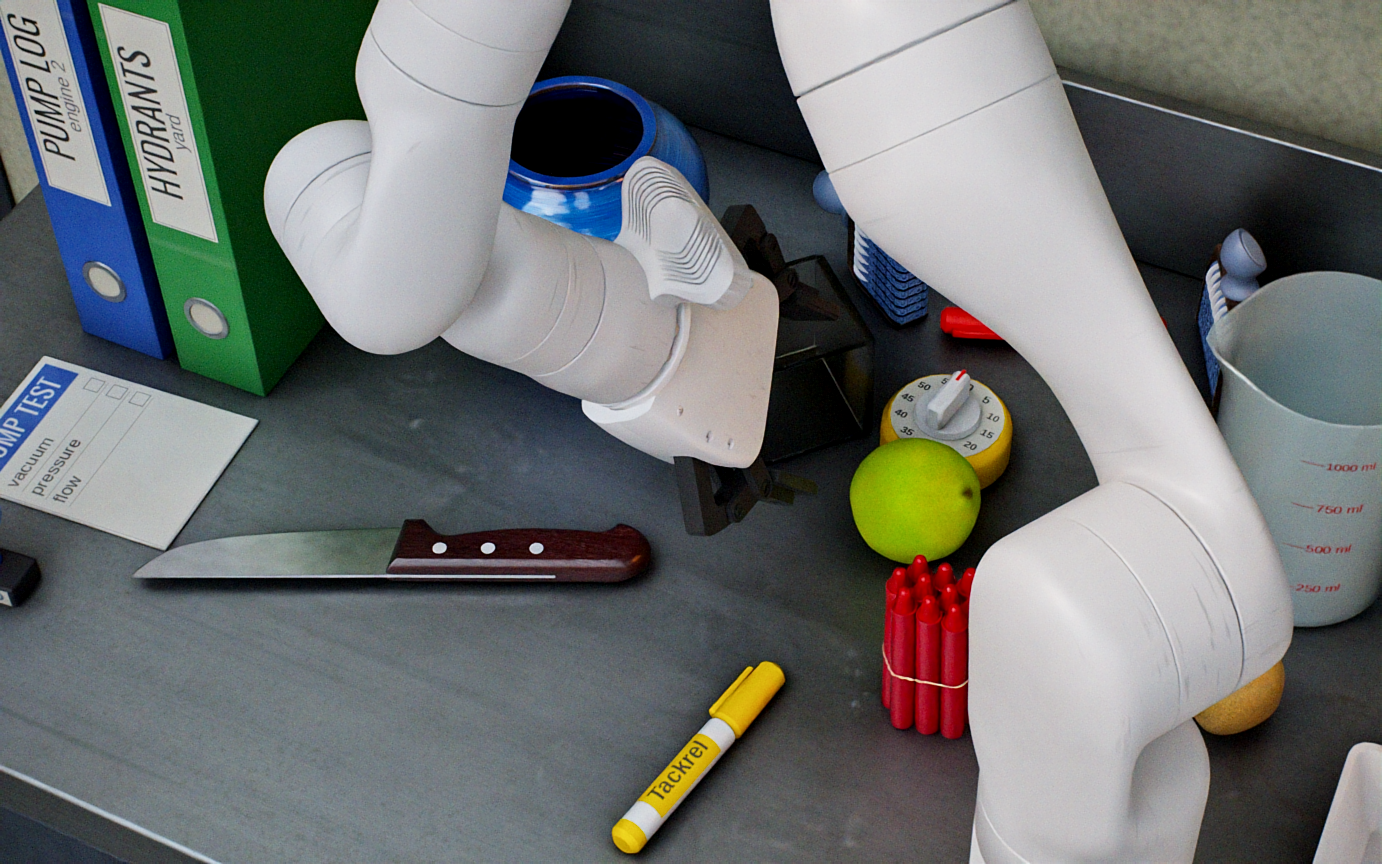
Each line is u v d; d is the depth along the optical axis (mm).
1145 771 944
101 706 1265
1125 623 854
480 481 1365
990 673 915
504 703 1258
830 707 1249
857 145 862
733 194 1525
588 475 1365
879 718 1244
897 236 873
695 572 1314
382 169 961
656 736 1240
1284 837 1187
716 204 1519
